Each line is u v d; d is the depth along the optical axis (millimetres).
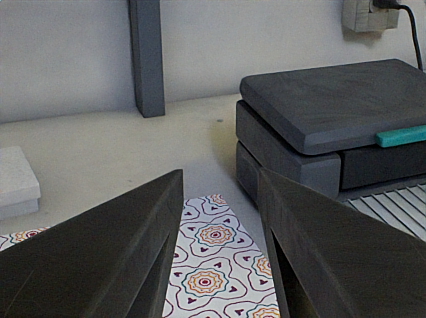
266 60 926
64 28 784
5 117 801
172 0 827
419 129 539
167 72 868
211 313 491
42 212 614
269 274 538
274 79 609
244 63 912
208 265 546
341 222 105
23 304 74
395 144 529
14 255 88
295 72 630
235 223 608
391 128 539
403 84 611
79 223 102
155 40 787
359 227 103
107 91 843
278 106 553
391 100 571
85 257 89
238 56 903
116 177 682
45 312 72
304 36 935
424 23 1020
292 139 520
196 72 886
